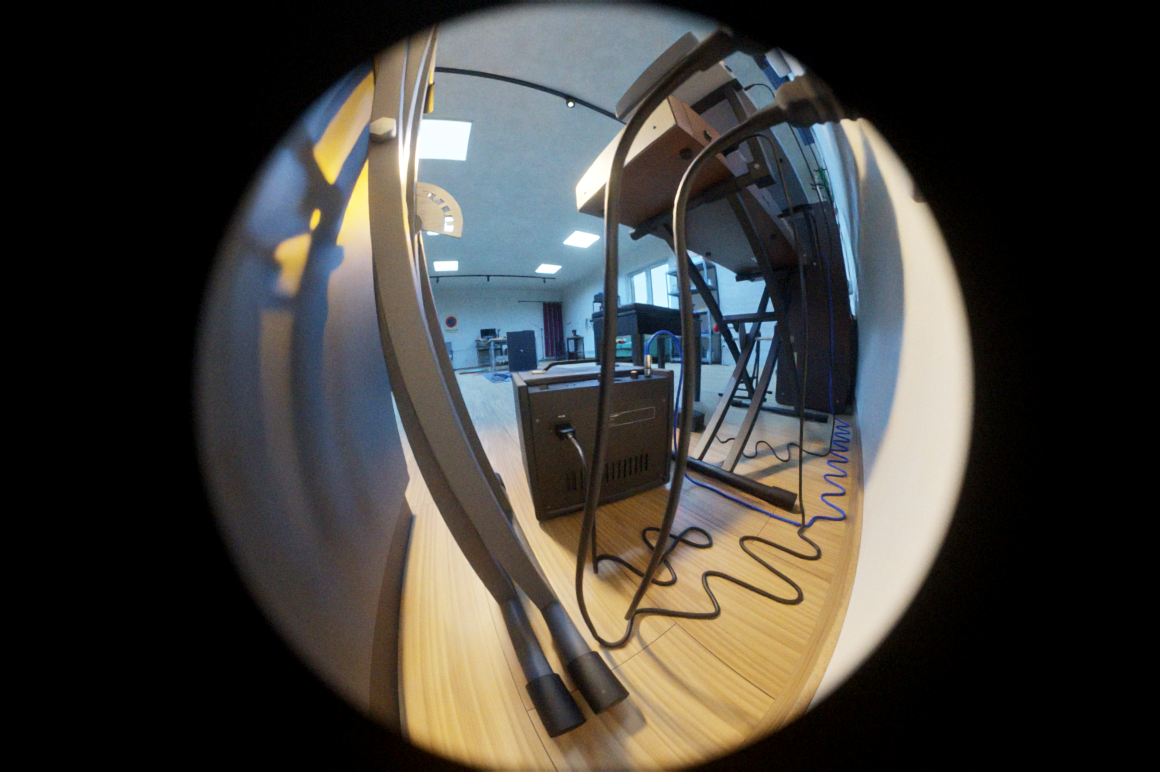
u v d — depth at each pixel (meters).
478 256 4.671
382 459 0.287
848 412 0.708
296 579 0.056
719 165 0.280
